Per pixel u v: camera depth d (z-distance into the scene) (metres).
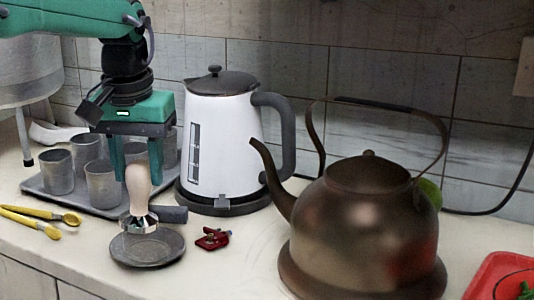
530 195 0.966
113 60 0.801
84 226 1.139
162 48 1.326
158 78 1.365
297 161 1.216
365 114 1.090
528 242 0.936
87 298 1.028
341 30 1.061
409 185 0.822
